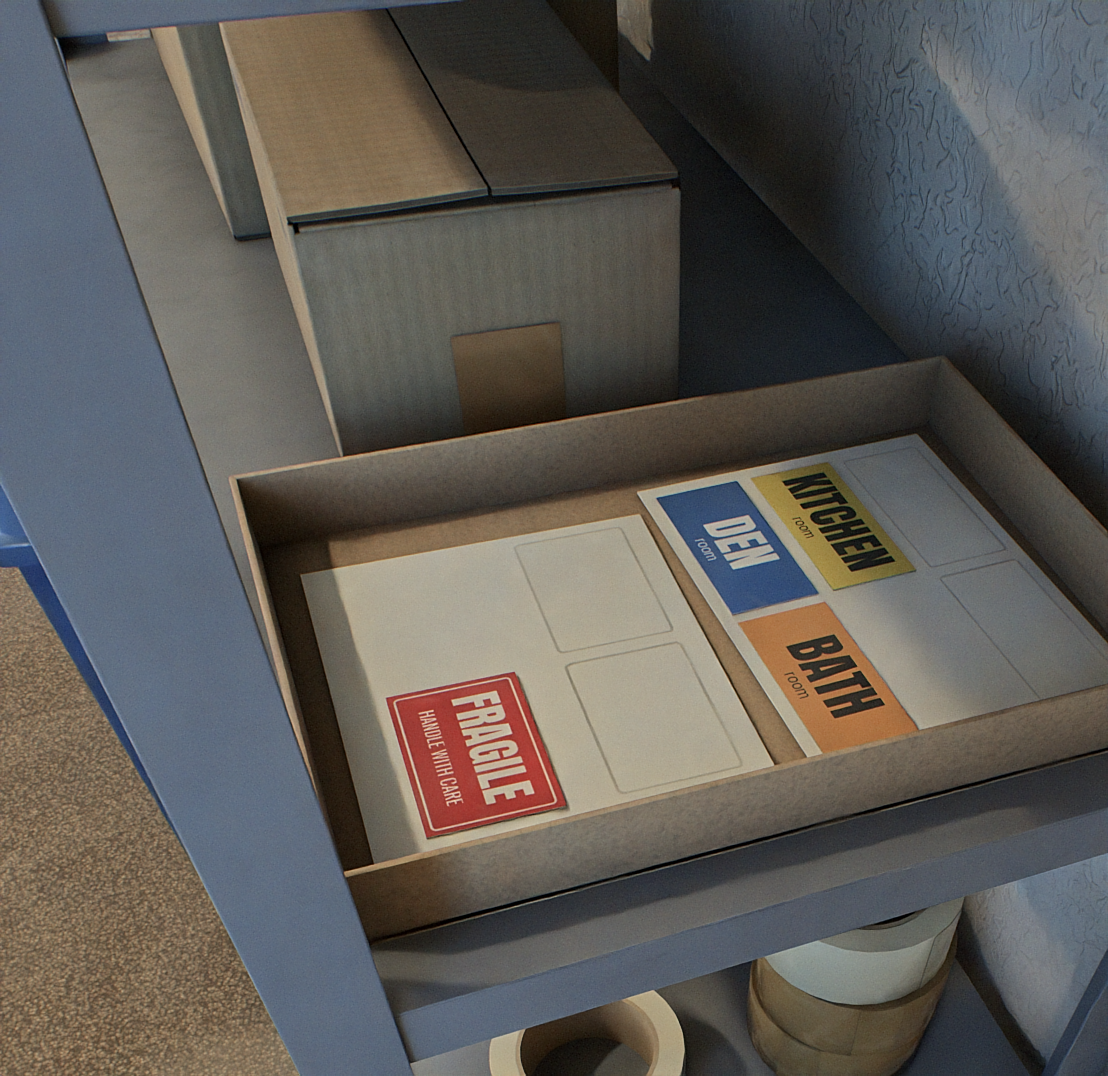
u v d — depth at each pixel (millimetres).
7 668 2193
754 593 490
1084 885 637
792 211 723
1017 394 568
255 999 1790
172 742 261
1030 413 563
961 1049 729
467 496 518
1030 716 416
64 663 2206
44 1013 1765
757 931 412
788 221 732
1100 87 464
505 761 430
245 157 636
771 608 487
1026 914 704
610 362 527
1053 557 508
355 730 438
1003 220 541
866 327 632
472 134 489
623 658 466
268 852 296
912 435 564
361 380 497
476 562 498
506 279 485
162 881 1915
